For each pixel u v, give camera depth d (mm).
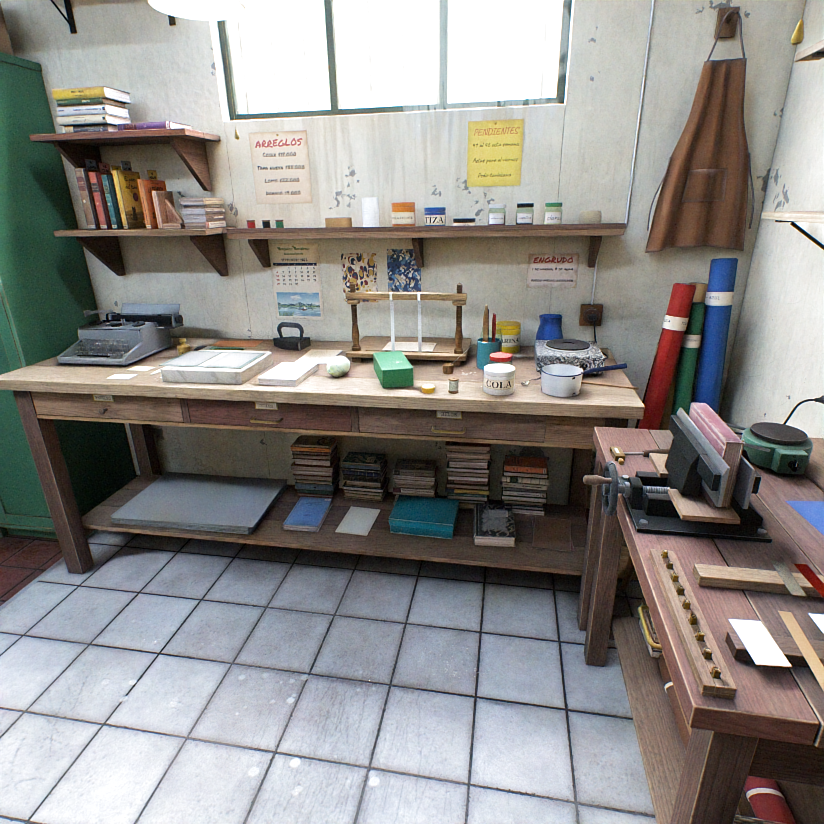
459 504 2408
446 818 1396
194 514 2335
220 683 1804
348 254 2291
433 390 1747
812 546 1050
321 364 2086
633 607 2098
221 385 1866
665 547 1056
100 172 2176
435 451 2560
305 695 1752
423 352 2076
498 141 2034
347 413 1839
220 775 1514
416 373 1952
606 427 1613
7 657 1930
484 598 2161
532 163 2043
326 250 2303
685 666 788
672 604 879
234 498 2455
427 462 2441
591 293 2175
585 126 1968
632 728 1622
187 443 2801
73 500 2282
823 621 838
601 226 1920
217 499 2450
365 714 1683
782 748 782
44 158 2277
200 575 2332
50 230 2321
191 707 1720
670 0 1796
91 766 1547
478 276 2230
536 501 2326
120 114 2133
